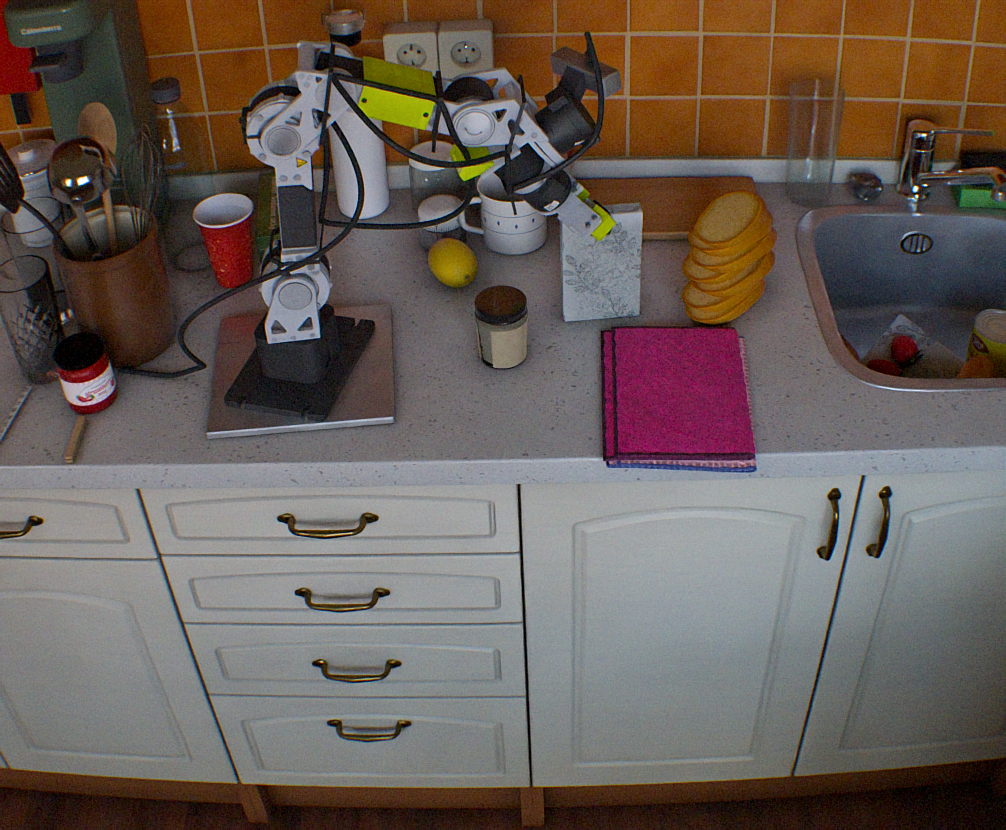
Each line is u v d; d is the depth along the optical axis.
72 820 2.025
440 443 1.449
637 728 1.798
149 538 1.546
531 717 1.780
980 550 1.554
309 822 2.032
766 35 1.711
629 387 1.490
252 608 1.635
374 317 1.612
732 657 1.689
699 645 1.671
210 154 1.843
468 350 1.572
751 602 1.614
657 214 1.760
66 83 1.613
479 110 1.310
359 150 1.719
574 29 1.712
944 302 1.864
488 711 1.770
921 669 1.716
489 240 1.718
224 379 1.531
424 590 1.600
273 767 1.880
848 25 1.694
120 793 2.056
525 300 1.504
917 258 1.820
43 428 1.491
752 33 1.710
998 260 1.805
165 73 1.752
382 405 1.485
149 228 1.540
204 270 1.724
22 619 1.661
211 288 1.691
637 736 1.811
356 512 1.509
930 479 1.470
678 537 1.534
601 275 1.564
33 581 1.607
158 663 1.714
